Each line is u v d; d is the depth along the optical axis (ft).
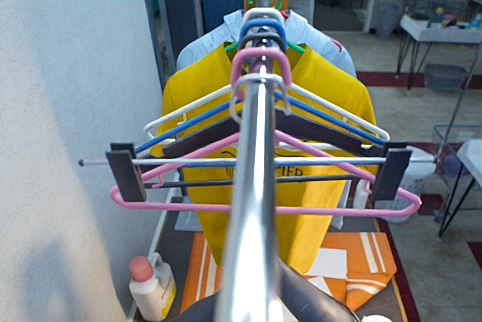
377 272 4.603
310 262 3.549
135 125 4.445
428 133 13.218
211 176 2.854
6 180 2.186
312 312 2.593
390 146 1.099
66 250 2.900
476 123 13.829
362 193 5.297
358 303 4.233
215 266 4.830
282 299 2.701
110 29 3.639
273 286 0.462
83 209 3.181
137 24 4.406
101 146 3.522
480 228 9.422
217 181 1.605
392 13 20.741
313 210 1.476
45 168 2.601
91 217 3.334
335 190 2.912
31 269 2.441
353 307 4.187
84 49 3.123
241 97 1.139
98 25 3.369
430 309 7.587
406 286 8.055
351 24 24.696
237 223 0.535
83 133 3.158
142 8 4.561
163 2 7.479
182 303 4.391
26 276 2.385
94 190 3.389
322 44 2.812
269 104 0.845
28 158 2.401
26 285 2.384
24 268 2.365
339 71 2.237
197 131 1.423
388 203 9.294
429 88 16.279
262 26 1.302
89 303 3.290
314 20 25.484
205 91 2.320
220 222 3.209
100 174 3.511
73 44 2.934
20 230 2.325
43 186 2.580
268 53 1.036
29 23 2.348
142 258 3.747
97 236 3.459
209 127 1.404
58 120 2.757
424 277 8.236
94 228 3.396
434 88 16.188
